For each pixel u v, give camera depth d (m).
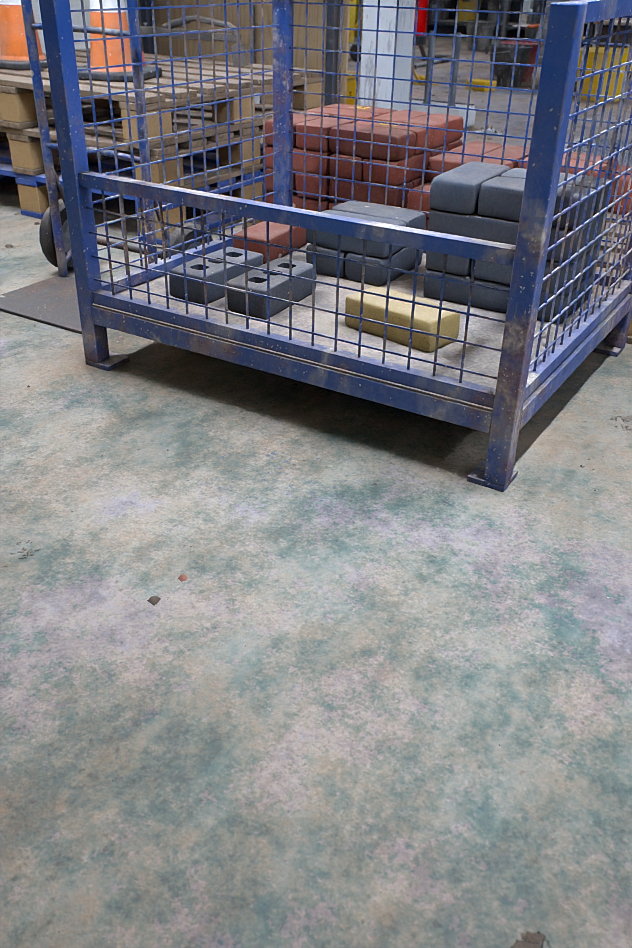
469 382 1.508
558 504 1.500
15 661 1.143
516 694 1.108
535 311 1.383
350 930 0.837
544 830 0.936
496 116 5.259
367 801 0.963
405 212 2.099
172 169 2.741
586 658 1.168
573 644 1.192
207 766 1.000
